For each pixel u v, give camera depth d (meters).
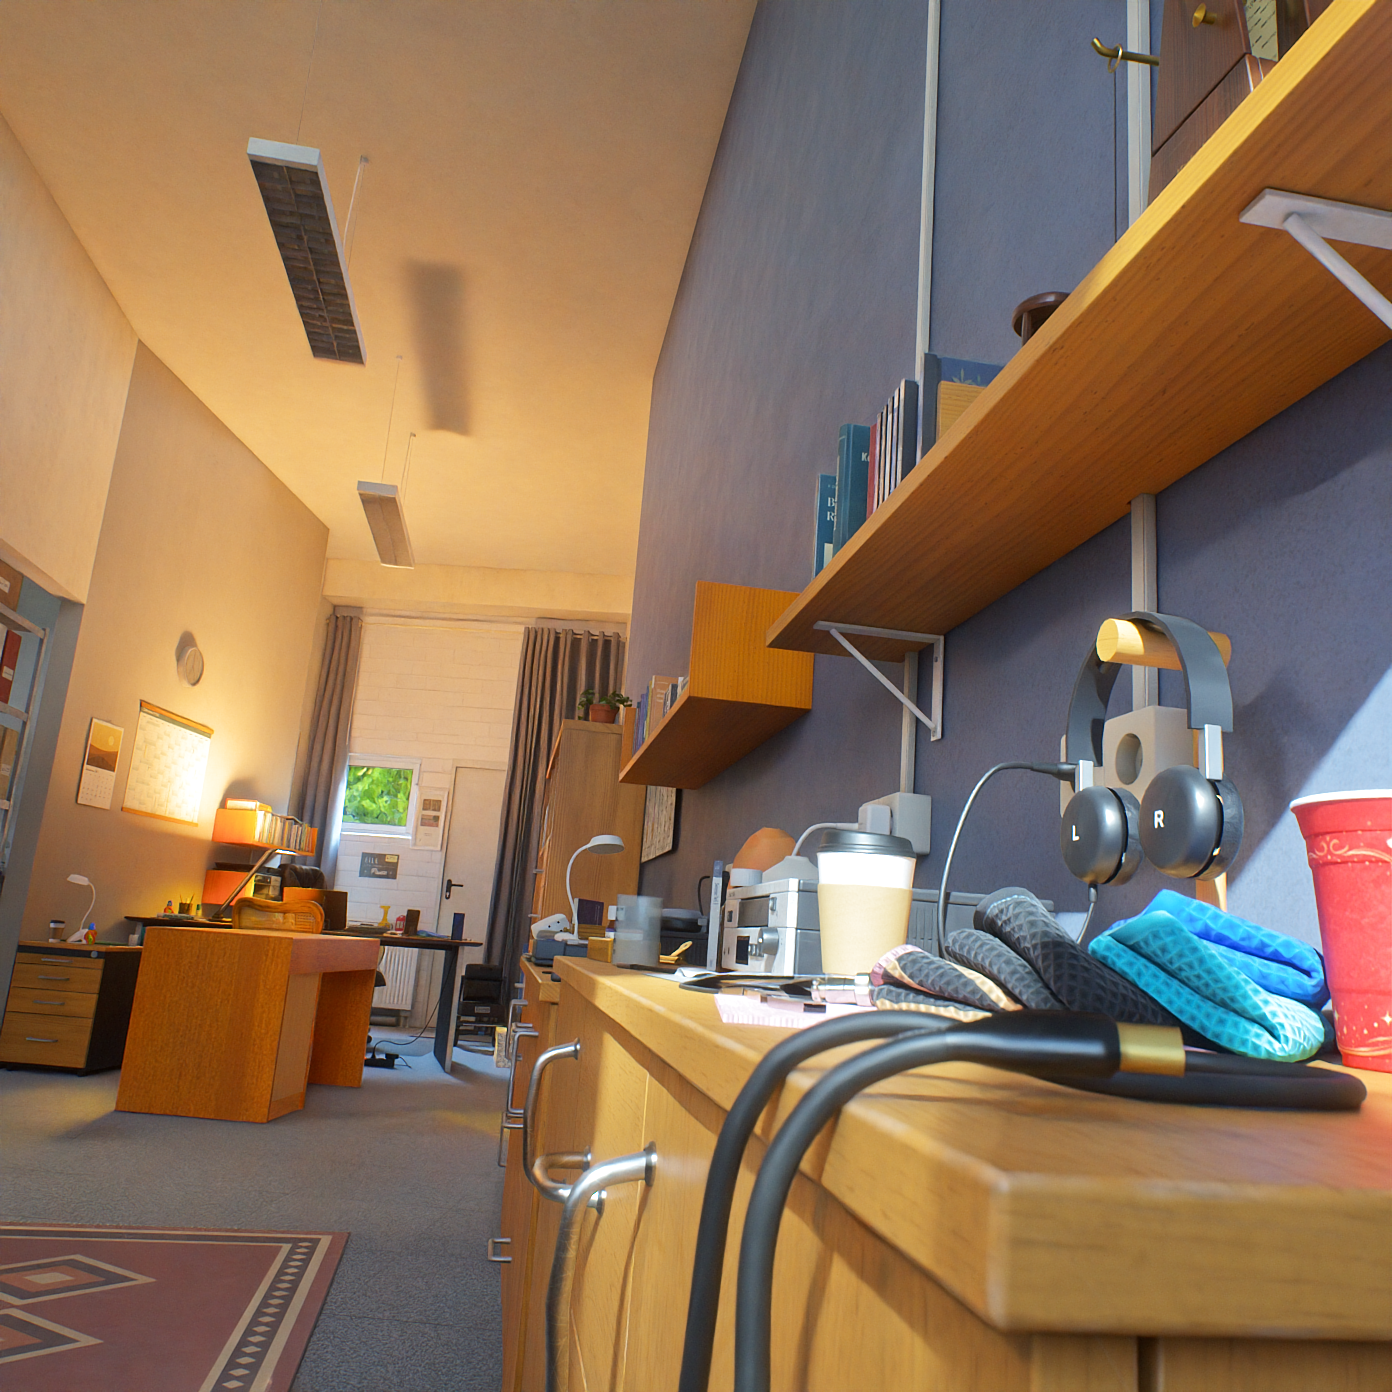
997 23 1.436
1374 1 0.455
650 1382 0.501
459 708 9.702
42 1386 1.938
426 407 6.735
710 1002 0.592
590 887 4.086
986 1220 0.167
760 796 2.323
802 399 2.339
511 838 9.231
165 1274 2.571
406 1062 6.820
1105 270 0.658
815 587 1.262
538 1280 1.299
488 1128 4.793
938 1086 0.275
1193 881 0.831
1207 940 0.511
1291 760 0.740
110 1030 5.499
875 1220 0.212
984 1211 0.168
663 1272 0.498
